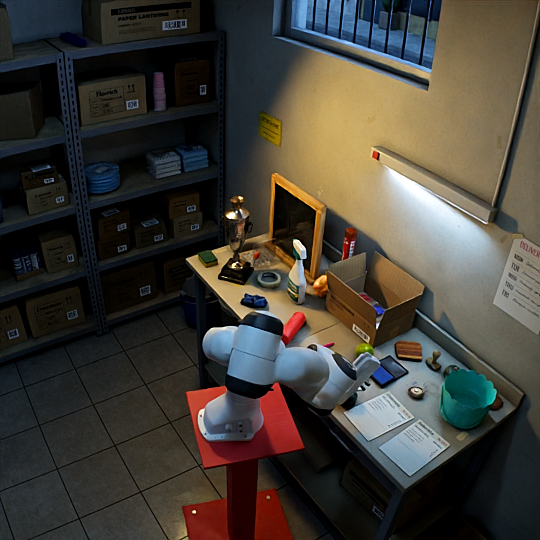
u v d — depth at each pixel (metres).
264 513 2.474
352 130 2.272
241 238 2.369
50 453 2.687
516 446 1.972
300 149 2.629
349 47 2.218
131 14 2.556
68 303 3.275
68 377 3.143
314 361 1.339
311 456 2.469
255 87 2.792
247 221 2.337
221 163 3.312
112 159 3.370
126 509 2.457
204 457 1.713
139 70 3.157
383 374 2.019
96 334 3.459
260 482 2.633
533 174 1.604
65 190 2.879
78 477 2.581
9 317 3.083
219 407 1.769
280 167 2.825
